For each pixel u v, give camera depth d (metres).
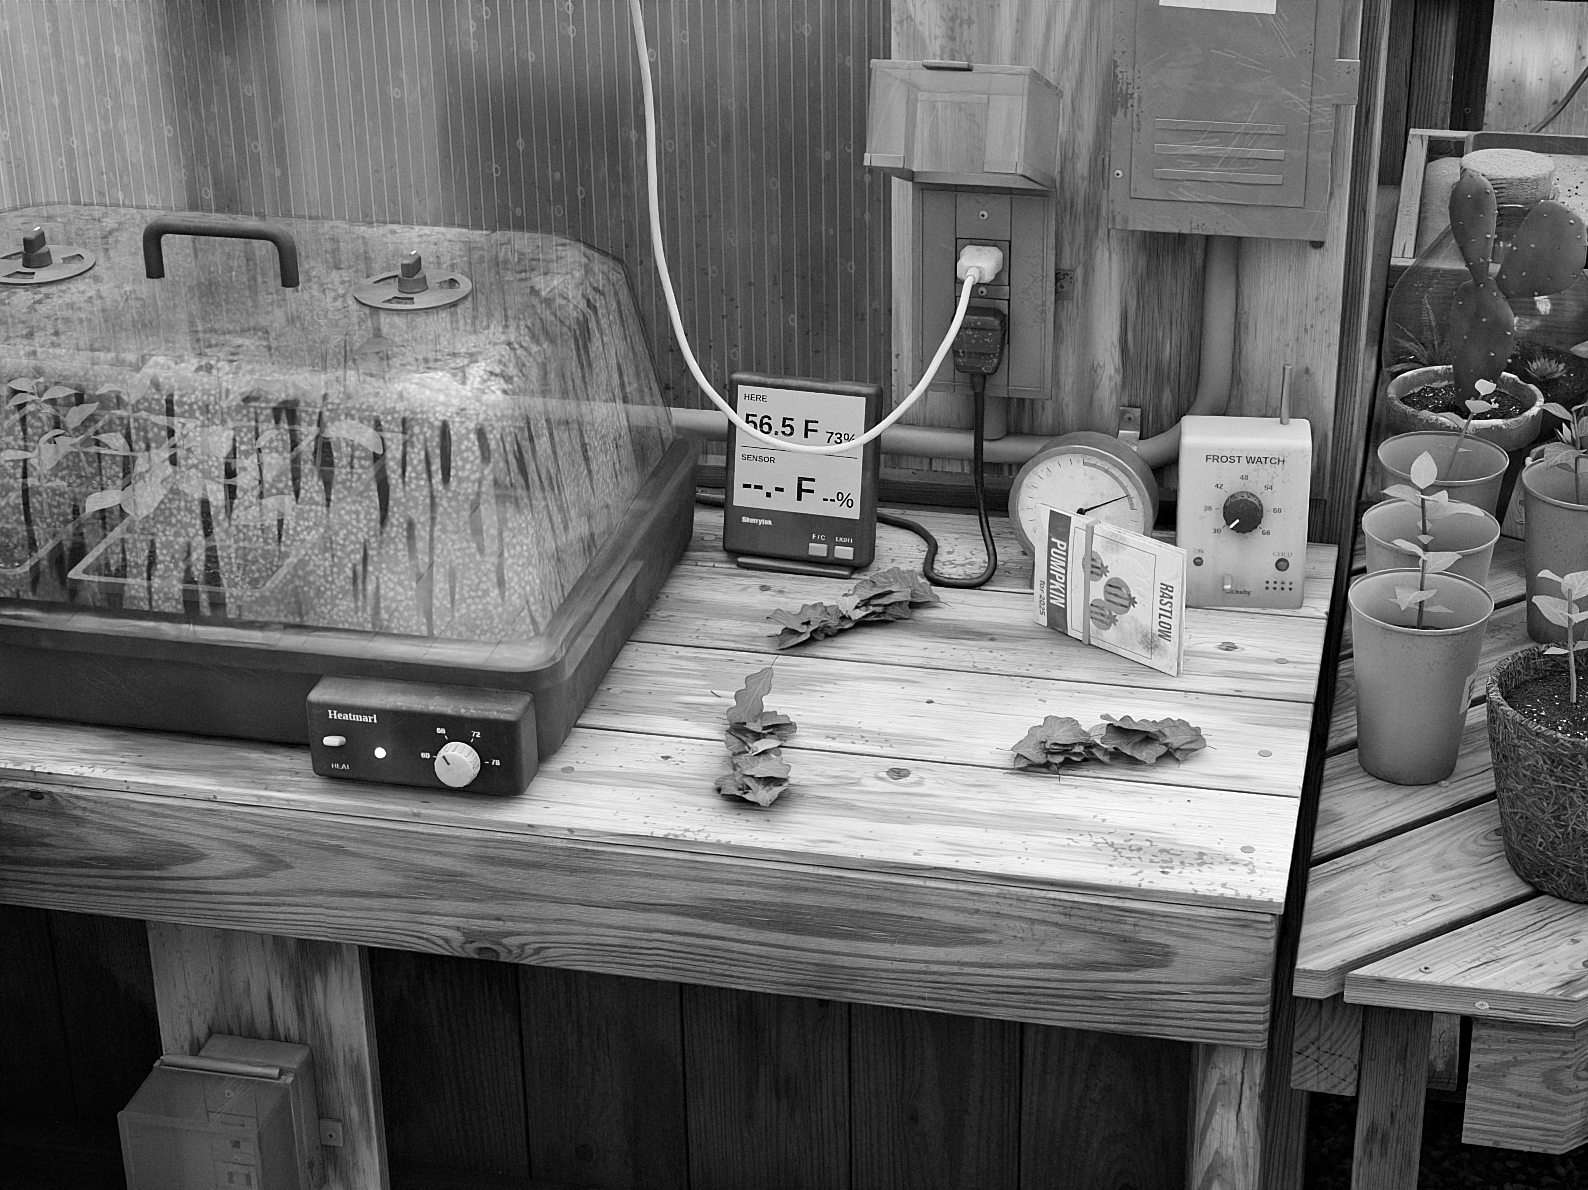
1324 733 2.064
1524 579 2.035
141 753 1.756
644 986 2.403
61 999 2.552
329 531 1.851
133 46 2.122
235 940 1.933
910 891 1.636
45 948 2.531
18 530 1.856
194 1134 1.854
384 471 1.938
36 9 2.127
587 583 1.903
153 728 1.766
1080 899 1.614
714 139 2.051
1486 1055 1.607
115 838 1.747
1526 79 2.764
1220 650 1.856
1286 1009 2.169
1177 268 1.929
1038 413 1.996
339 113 2.108
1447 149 2.665
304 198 2.143
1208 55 1.787
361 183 2.127
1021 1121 2.376
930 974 1.656
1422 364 2.242
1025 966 1.640
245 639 1.792
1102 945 1.622
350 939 1.739
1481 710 1.863
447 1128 2.515
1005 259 1.893
